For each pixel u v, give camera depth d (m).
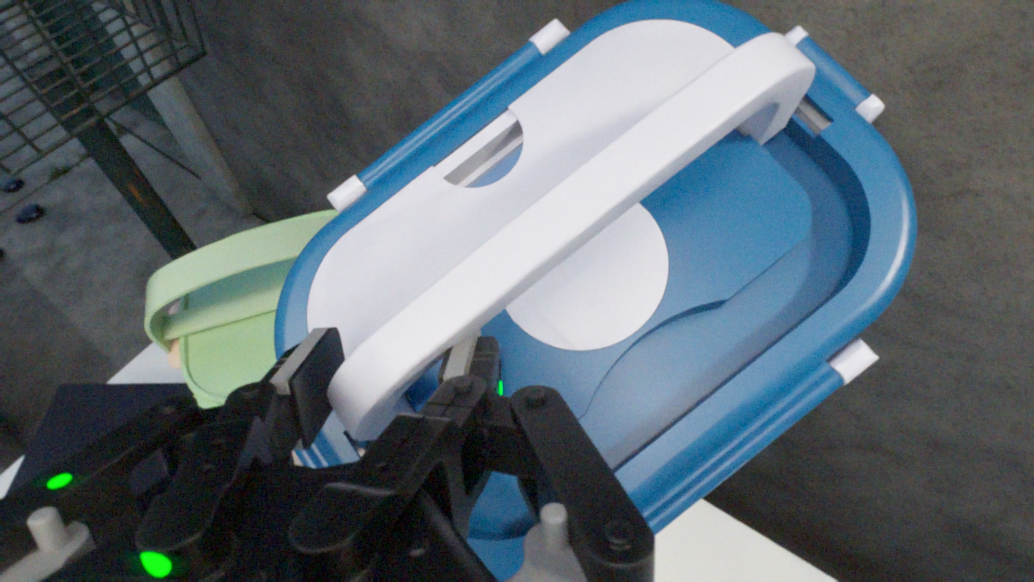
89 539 0.126
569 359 0.216
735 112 0.172
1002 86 0.507
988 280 0.632
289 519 0.116
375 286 0.234
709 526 0.577
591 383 0.214
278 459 0.163
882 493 0.995
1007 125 0.524
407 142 0.249
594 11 0.706
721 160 0.225
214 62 1.462
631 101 0.235
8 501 0.126
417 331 0.171
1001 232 0.590
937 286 0.674
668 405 0.227
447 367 0.167
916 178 0.606
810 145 0.233
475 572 0.102
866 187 0.217
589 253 0.223
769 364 0.210
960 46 0.506
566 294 0.221
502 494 0.228
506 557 0.209
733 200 0.221
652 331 0.229
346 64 1.109
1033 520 0.825
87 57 2.435
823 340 0.209
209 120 1.761
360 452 0.232
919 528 0.997
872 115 0.229
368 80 1.101
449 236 0.234
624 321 0.216
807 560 1.324
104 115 0.944
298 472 0.130
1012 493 0.815
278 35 1.188
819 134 0.223
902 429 0.863
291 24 1.132
